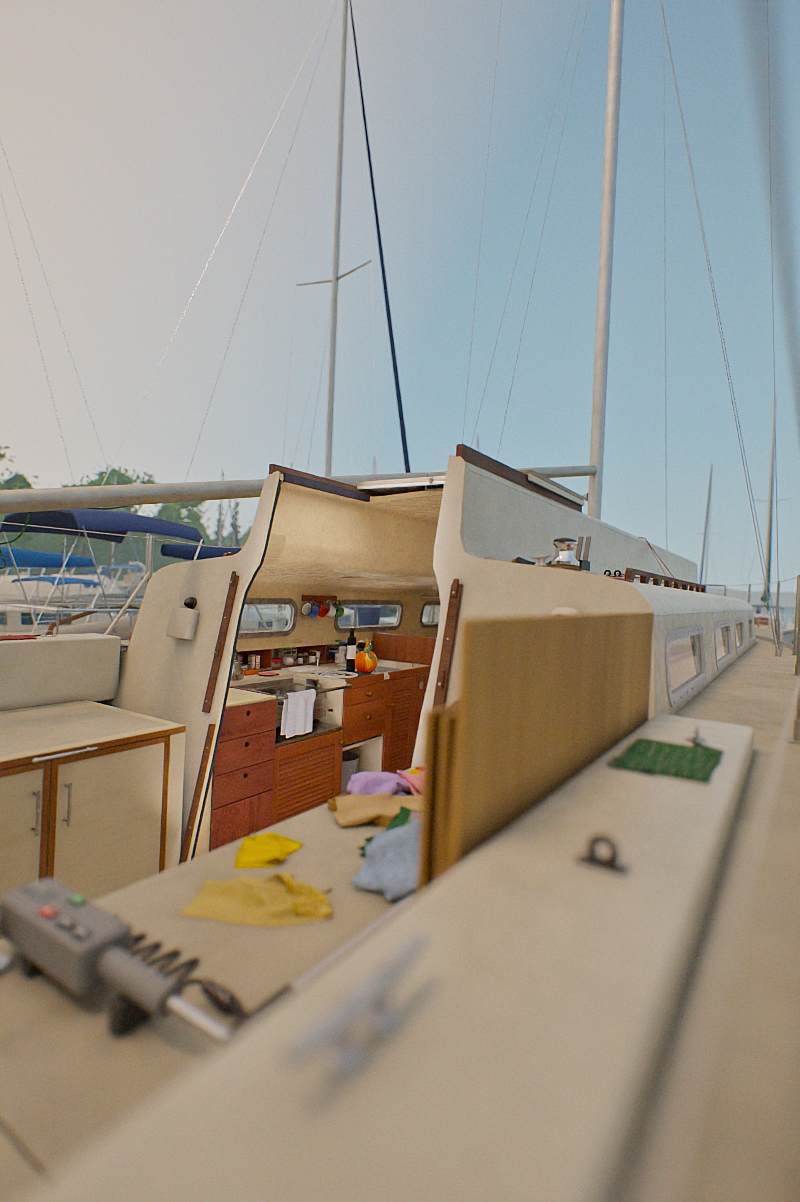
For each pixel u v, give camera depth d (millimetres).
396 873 1198
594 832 792
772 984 586
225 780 2753
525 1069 391
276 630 3931
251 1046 400
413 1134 341
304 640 4158
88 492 2624
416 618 5349
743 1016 539
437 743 825
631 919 581
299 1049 350
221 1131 337
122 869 2298
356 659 3915
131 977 798
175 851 2495
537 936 545
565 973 493
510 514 2599
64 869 2112
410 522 3860
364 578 4092
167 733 2433
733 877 812
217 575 2853
